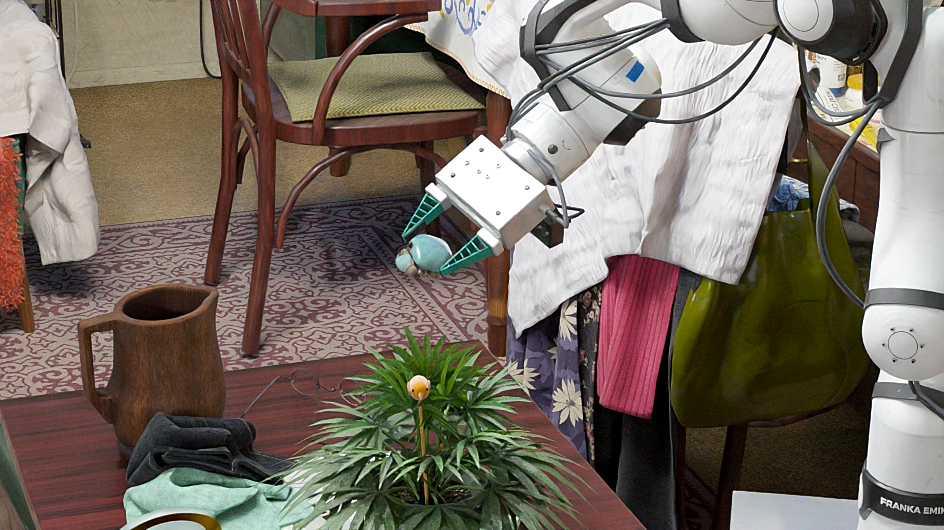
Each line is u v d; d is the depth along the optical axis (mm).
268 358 4121
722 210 2963
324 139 3988
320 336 4223
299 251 4647
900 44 2090
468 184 2523
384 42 5321
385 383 2149
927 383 2241
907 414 2224
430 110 4054
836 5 2082
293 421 2498
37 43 4082
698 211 2981
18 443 2435
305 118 3989
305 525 2110
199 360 2351
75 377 4028
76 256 4222
